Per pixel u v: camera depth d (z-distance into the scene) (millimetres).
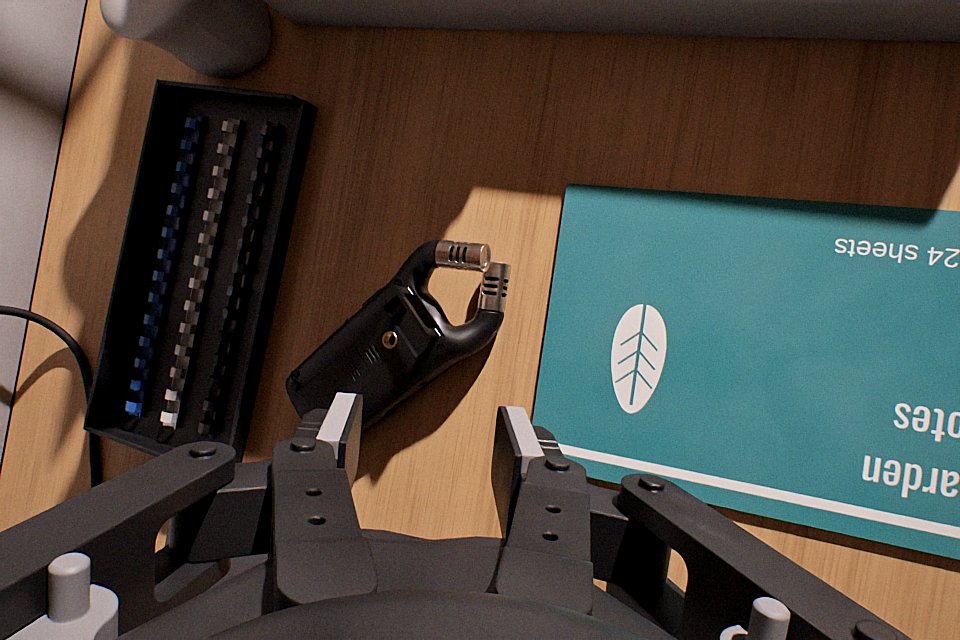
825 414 304
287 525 96
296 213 412
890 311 298
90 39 482
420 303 358
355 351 366
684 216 331
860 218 304
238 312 412
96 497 108
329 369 371
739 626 103
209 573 126
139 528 106
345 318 395
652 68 344
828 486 301
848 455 299
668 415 327
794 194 317
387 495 378
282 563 82
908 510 290
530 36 368
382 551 102
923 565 289
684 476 322
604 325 340
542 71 364
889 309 298
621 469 333
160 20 363
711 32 327
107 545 100
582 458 339
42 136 472
